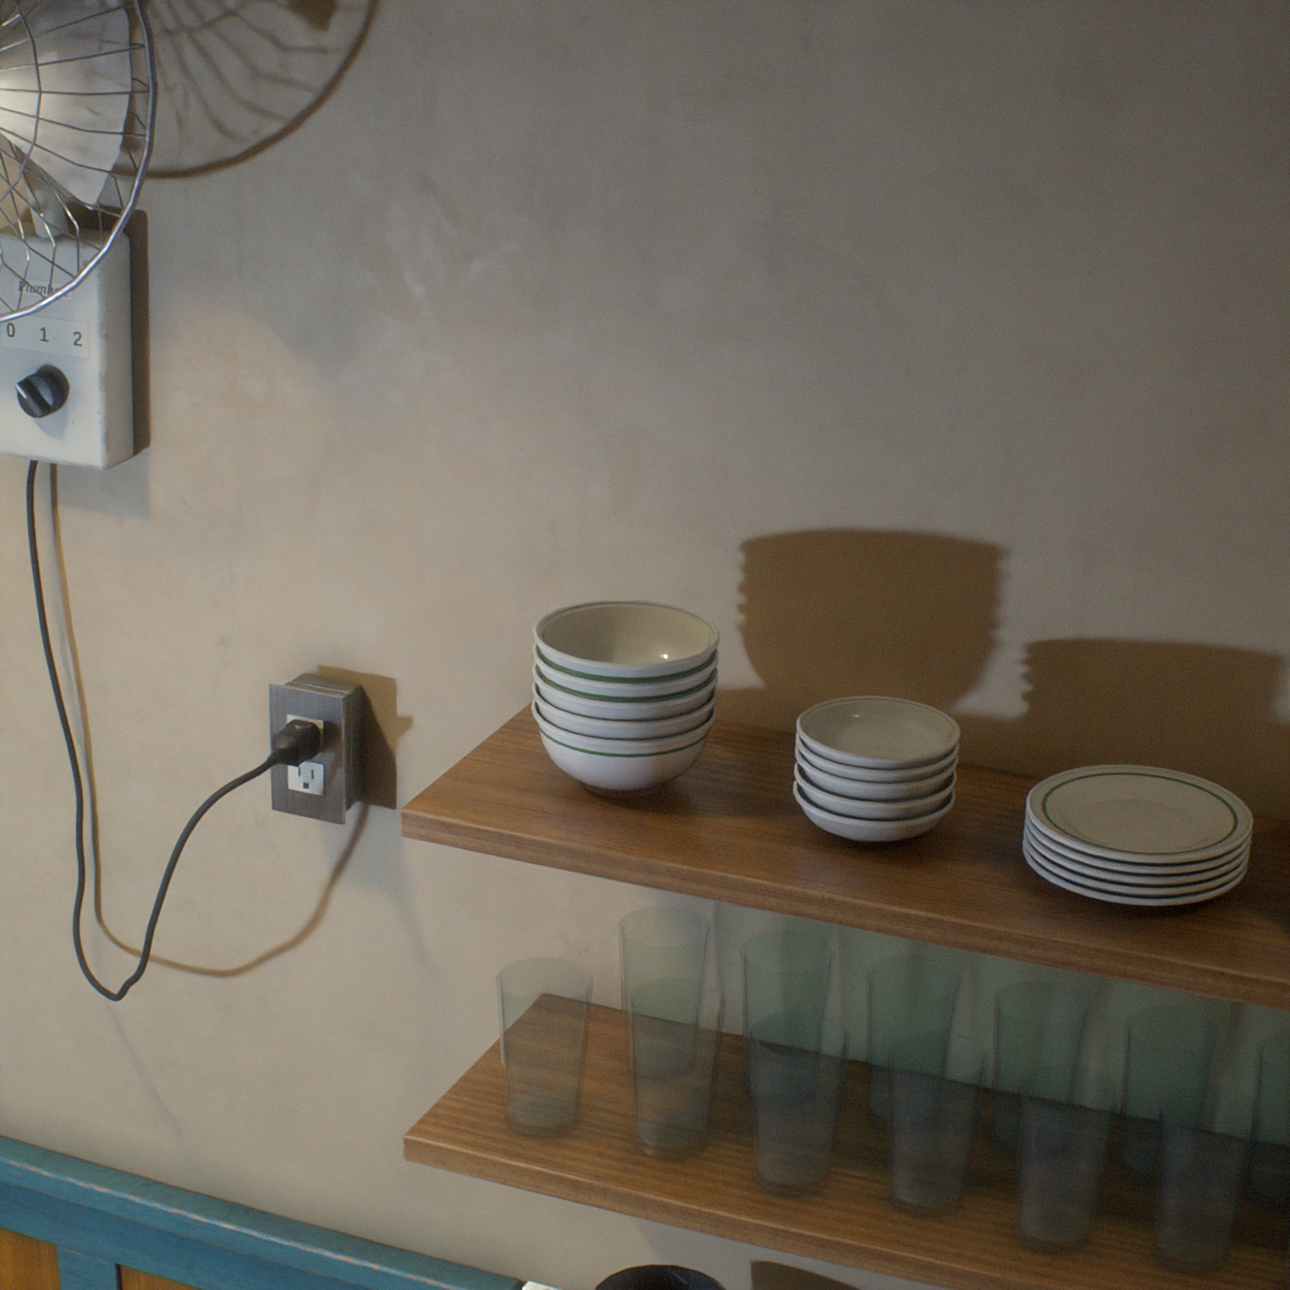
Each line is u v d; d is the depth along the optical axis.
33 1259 2.803
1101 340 2.105
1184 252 2.060
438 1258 2.611
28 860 2.652
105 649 2.541
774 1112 2.141
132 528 2.489
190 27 2.316
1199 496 2.113
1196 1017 2.243
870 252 2.154
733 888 2.053
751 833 2.118
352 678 2.448
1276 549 2.102
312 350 2.365
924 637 2.234
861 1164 2.215
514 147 2.239
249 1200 2.678
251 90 2.312
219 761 2.530
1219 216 2.042
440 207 2.280
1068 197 2.081
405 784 2.461
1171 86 2.026
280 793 2.455
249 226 2.352
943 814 2.089
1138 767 2.118
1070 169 2.074
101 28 2.146
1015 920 1.991
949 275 2.136
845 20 2.104
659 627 2.217
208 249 2.374
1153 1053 2.214
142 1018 2.658
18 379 2.427
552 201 2.241
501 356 2.300
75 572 2.528
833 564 2.245
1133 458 2.124
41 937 2.676
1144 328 2.090
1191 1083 2.262
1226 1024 2.235
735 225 2.189
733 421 2.240
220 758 2.528
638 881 2.081
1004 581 2.194
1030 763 2.232
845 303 2.174
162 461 2.456
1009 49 2.063
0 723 2.615
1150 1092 2.279
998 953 1.988
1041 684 2.208
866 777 2.058
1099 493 2.143
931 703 2.249
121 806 2.589
